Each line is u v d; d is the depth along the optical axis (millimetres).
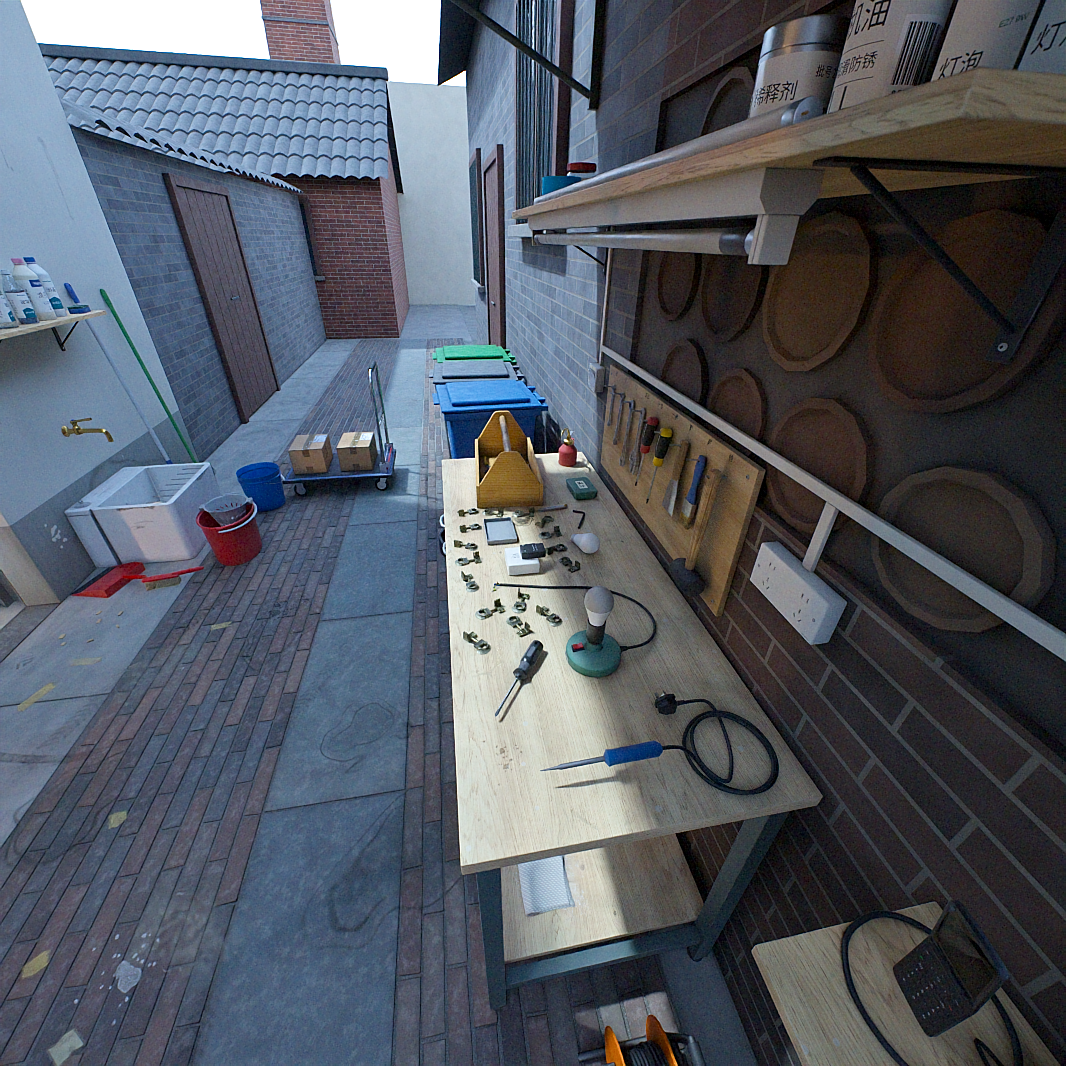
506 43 3006
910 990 522
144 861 1391
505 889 1205
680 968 1201
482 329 6287
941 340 557
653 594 1220
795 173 421
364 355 7302
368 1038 1088
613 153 1450
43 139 2477
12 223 2252
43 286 2246
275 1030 1097
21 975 1172
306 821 1489
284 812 1511
